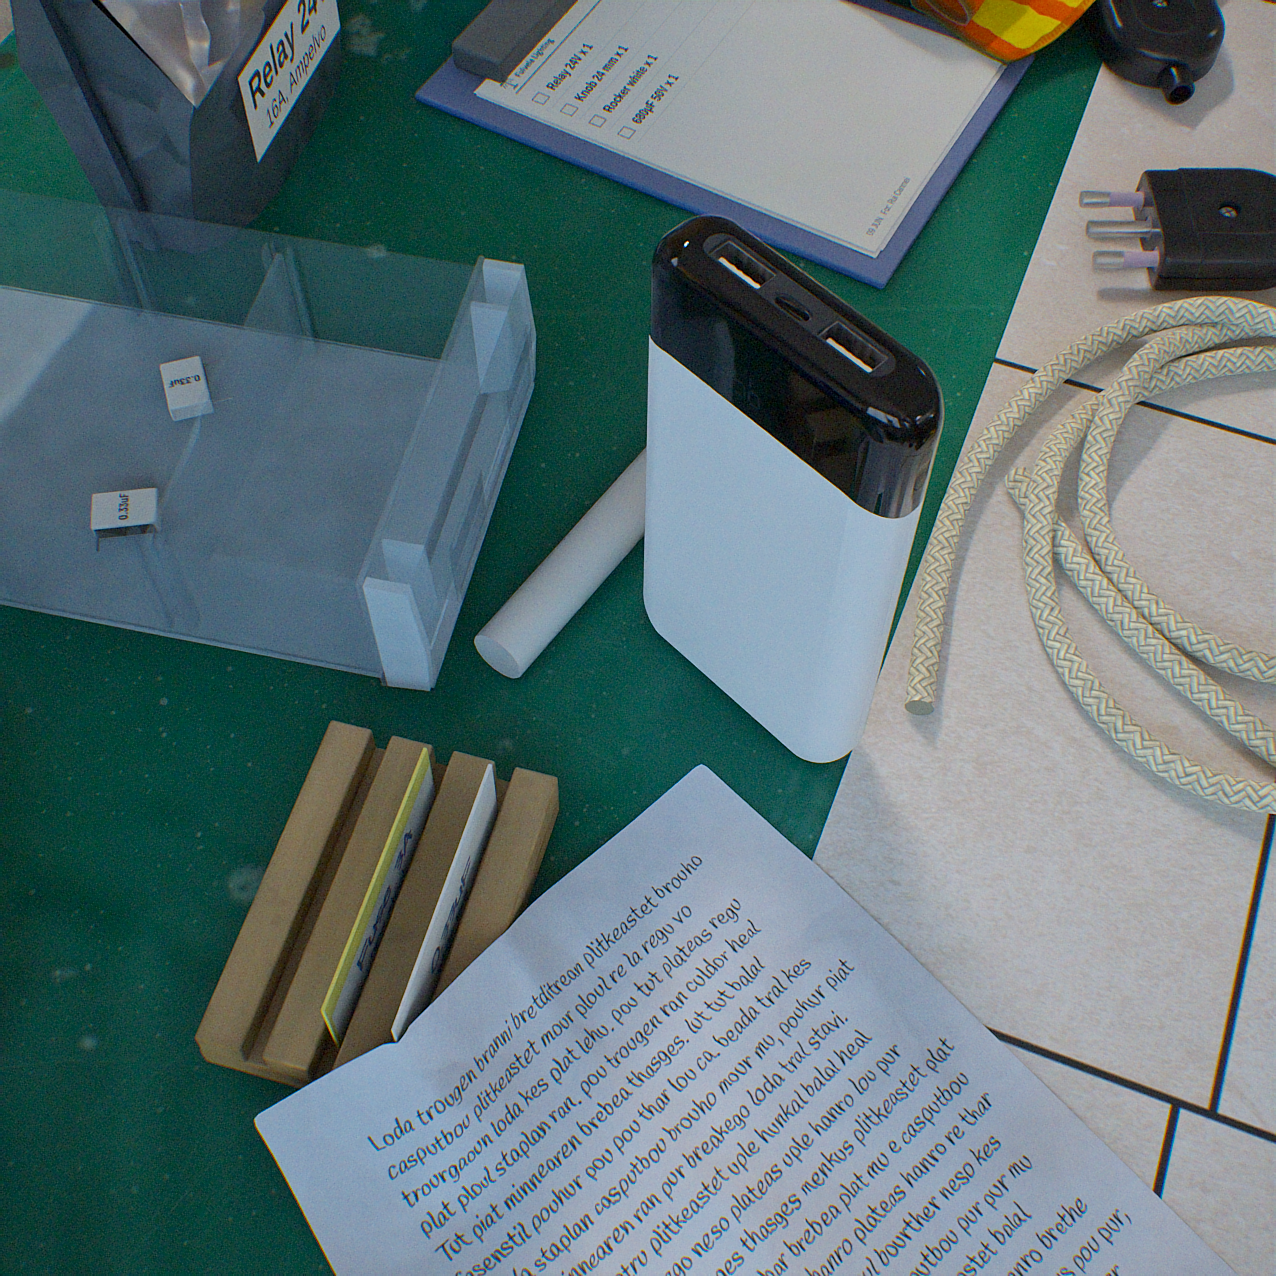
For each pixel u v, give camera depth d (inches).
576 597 17.20
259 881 15.93
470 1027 14.47
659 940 15.63
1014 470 18.32
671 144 21.32
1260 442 18.96
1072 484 18.60
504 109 21.70
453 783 15.78
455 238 20.59
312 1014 14.54
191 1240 14.15
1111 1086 14.93
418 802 15.42
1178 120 21.88
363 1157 14.16
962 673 17.25
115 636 17.40
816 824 16.33
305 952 14.85
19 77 22.10
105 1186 14.38
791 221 20.64
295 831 15.49
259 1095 14.82
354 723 16.88
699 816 16.34
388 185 21.08
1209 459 18.81
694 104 21.74
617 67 22.12
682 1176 14.39
